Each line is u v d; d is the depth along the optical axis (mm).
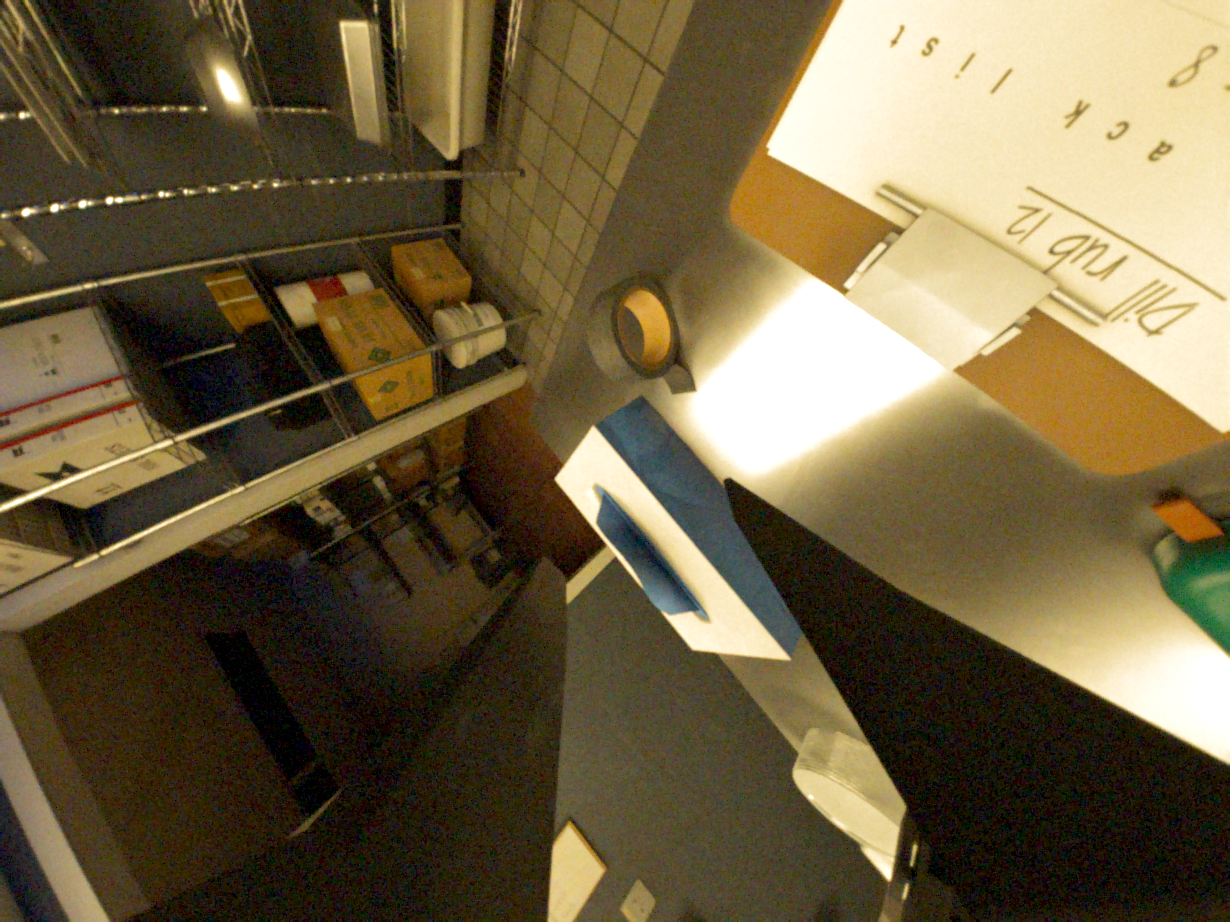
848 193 148
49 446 841
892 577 226
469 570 4616
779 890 1350
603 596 1662
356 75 863
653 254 236
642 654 1604
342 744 2812
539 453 2566
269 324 1315
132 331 1213
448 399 1780
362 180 995
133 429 958
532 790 59
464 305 1611
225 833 1383
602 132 1046
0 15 448
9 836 734
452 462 3528
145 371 1120
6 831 735
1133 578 141
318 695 2989
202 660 1954
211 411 1386
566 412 418
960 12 103
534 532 3657
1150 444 119
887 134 131
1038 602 172
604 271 273
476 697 58
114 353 1010
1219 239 89
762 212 176
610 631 1598
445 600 4351
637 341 285
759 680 407
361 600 4019
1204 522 112
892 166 134
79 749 1074
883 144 133
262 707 2172
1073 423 133
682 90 176
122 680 1401
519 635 70
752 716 1658
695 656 1693
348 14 775
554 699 70
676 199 207
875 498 210
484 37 953
